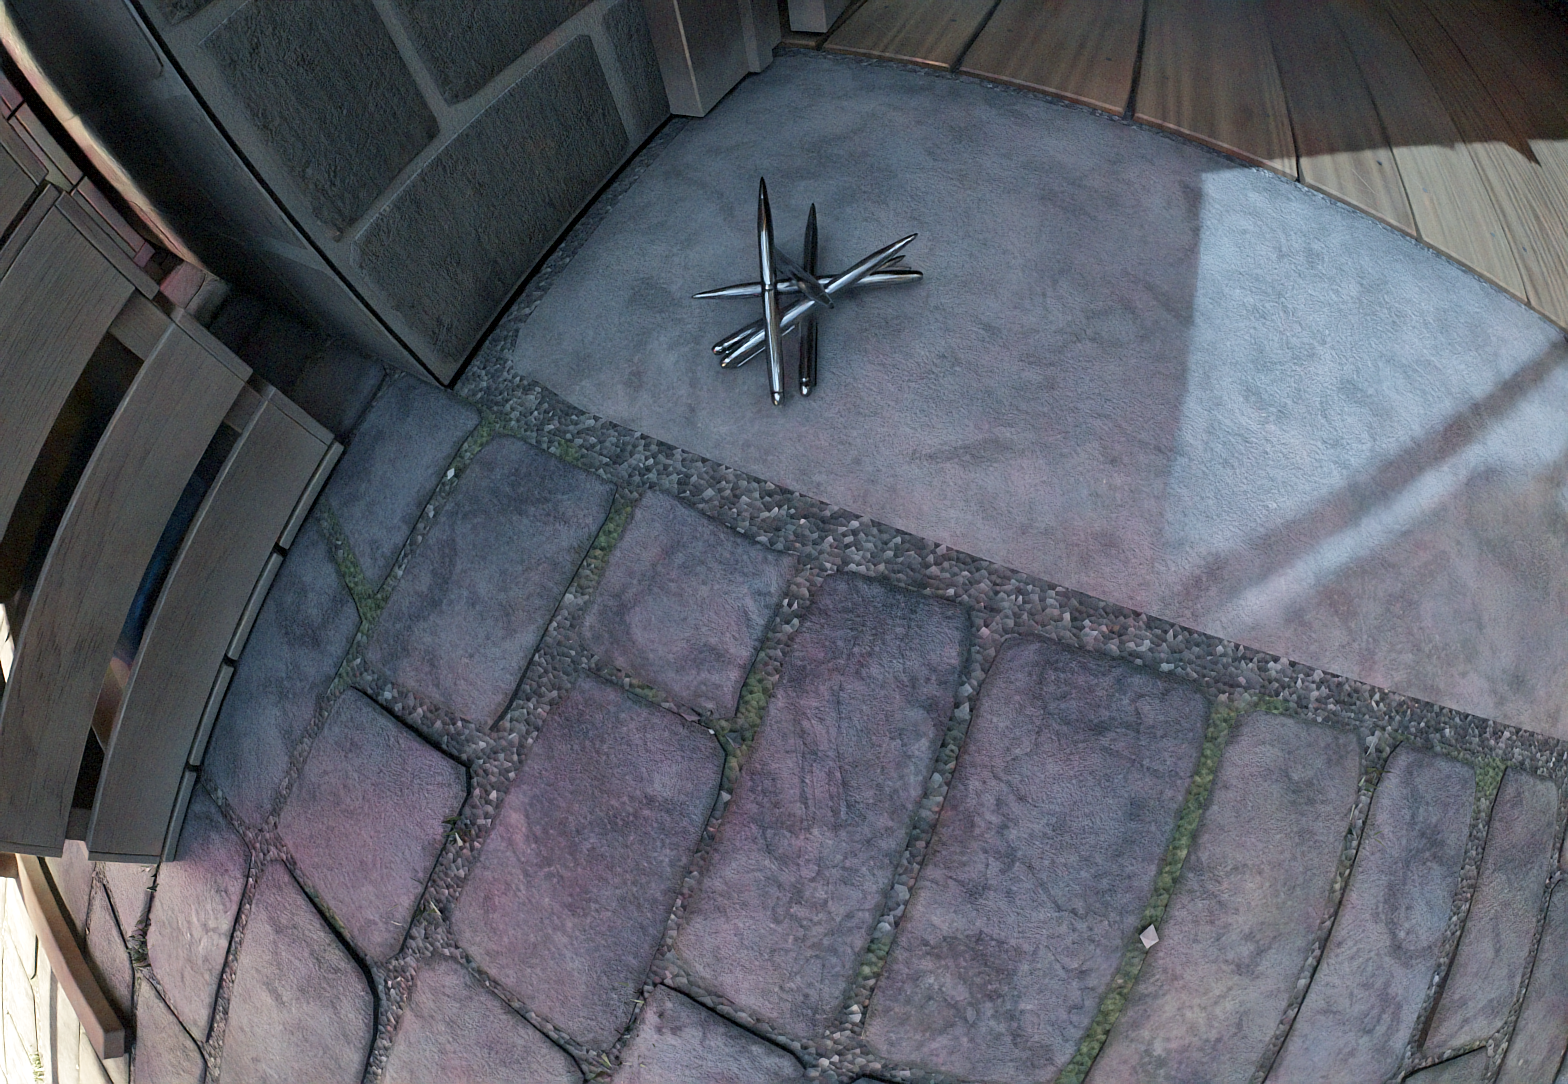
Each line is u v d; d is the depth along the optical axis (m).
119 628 0.182
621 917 0.229
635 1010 0.210
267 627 0.287
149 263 0.446
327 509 0.328
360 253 0.261
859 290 0.384
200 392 0.223
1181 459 0.328
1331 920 0.212
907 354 0.361
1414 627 0.277
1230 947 0.212
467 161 0.308
